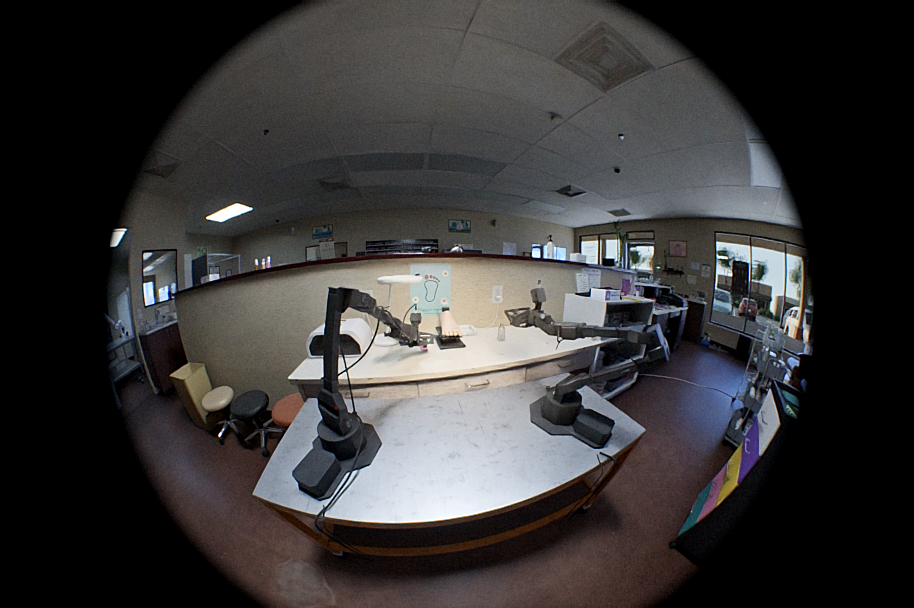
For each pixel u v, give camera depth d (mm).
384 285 1092
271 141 954
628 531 316
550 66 556
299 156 1471
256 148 911
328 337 408
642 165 1428
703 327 2159
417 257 1088
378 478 353
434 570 343
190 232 1459
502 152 2069
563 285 1408
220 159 642
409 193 3613
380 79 733
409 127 1504
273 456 310
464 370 774
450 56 579
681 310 1880
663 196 1918
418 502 303
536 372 918
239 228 2877
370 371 726
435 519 263
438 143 1889
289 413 786
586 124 1144
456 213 4980
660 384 1402
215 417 687
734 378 834
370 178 2673
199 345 710
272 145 1021
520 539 480
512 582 265
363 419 559
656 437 818
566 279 1404
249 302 853
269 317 922
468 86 926
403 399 688
